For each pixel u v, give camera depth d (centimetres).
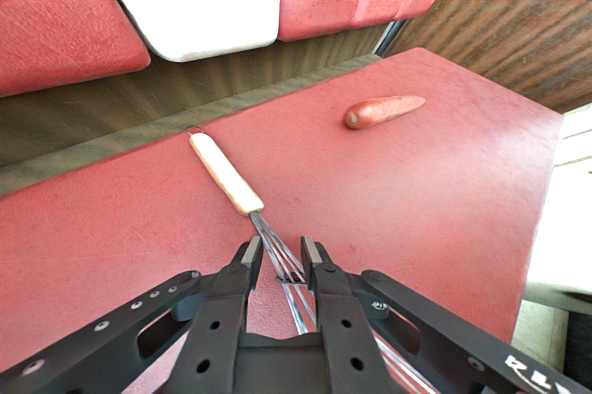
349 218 15.0
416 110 25.2
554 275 66.8
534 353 52.5
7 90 10.2
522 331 55.0
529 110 31.5
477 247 15.7
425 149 21.2
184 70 20.7
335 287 6.1
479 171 20.9
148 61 13.4
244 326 5.6
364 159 18.7
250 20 15.1
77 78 11.6
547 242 74.2
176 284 6.2
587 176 103.8
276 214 14.1
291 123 19.5
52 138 18.2
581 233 80.1
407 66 32.0
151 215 12.5
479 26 41.7
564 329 57.5
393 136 21.4
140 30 12.4
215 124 17.6
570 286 36.1
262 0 14.5
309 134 19.1
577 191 95.0
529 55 40.4
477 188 19.4
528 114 30.7
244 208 11.1
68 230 11.2
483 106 29.3
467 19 42.0
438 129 23.8
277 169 16.2
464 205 17.9
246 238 12.8
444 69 34.2
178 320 6.1
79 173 13.1
